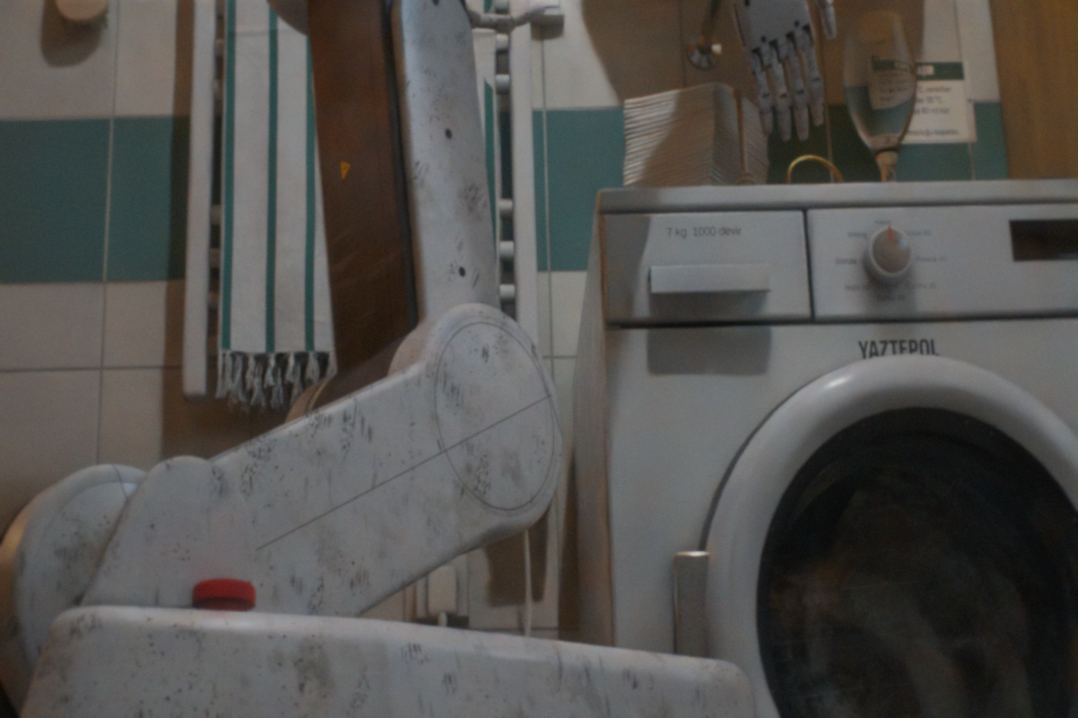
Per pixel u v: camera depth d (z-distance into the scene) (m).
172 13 2.401
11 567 1.054
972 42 2.440
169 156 2.339
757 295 1.709
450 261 1.409
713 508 1.654
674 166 1.854
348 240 1.451
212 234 2.309
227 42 2.283
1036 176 2.265
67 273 2.285
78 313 2.271
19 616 1.044
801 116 1.832
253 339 2.171
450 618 2.140
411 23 1.441
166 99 2.364
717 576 1.589
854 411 1.638
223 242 2.192
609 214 1.736
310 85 2.283
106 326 2.268
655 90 2.398
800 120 1.834
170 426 2.233
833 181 2.369
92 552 1.086
